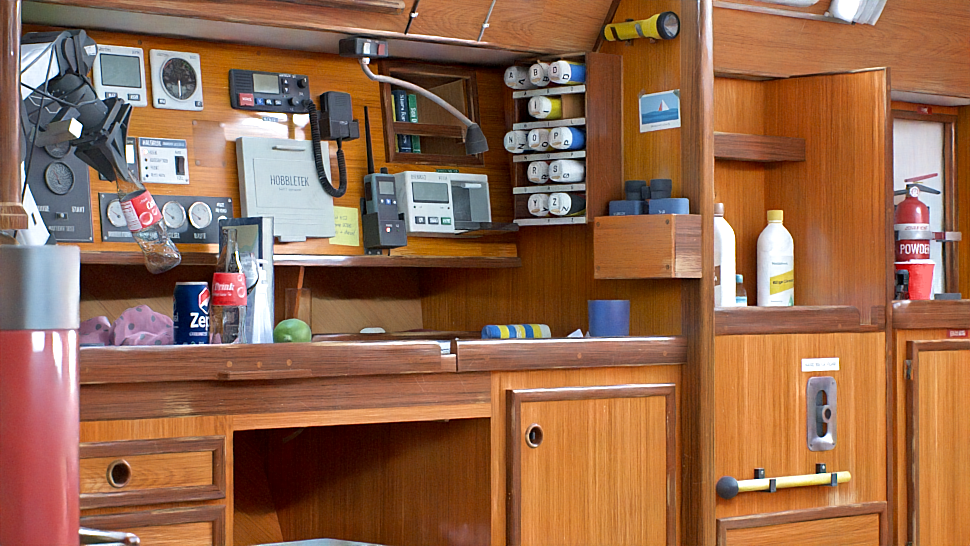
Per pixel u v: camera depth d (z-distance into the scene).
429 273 4.852
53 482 1.674
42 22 3.919
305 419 3.683
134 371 3.428
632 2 4.427
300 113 4.291
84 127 3.683
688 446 4.301
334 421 3.725
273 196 4.188
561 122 4.412
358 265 4.337
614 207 4.364
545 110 4.397
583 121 4.368
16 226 3.166
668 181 4.292
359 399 3.763
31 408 1.665
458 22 4.227
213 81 4.167
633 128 4.423
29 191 3.493
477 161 4.589
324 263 4.279
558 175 4.359
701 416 4.279
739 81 4.932
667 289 4.355
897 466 4.767
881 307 4.734
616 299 4.453
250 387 3.606
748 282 4.946
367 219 4.357
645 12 4.401
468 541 4.013
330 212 4.281
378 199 4.353
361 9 3.983
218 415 3.561
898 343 4.772
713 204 4.302
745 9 4.706
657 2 4.379
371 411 3.781
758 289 4.864
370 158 4.375
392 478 4.163
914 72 5.223
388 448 4.171
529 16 4.336
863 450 4.684
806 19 4.871
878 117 4.765
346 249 4.335
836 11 4.865
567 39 4.436
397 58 4.521
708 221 4.291
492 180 4.631
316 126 4.267
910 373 4.779
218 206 4.132
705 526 4.276
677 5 4.341
